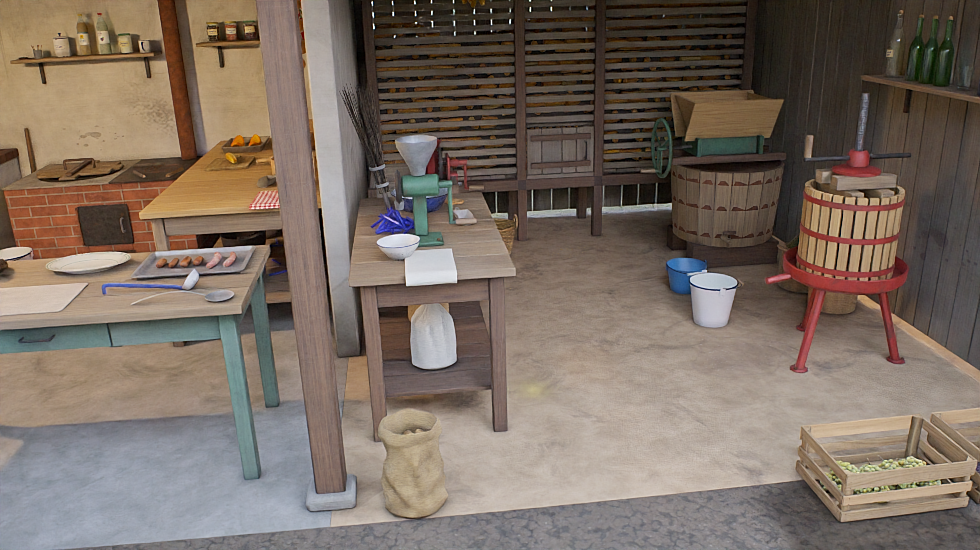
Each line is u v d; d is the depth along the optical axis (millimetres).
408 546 2704
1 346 2801
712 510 2838
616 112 5735
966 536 2646
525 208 5833
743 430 3337
